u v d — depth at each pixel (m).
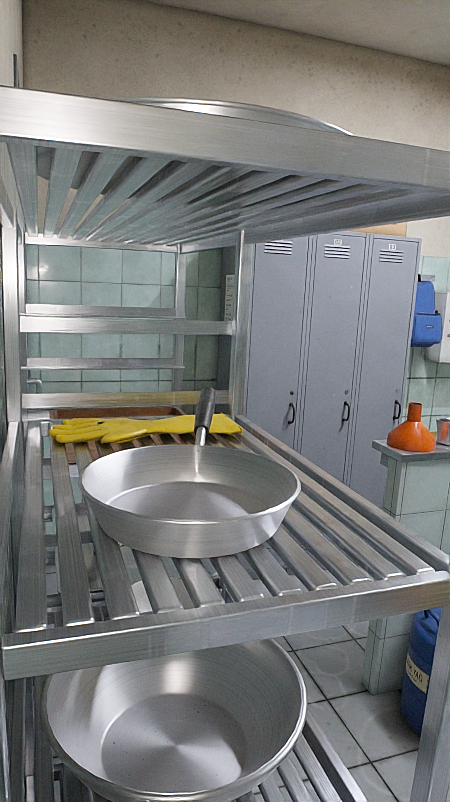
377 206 0.581
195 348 2.958
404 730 1.919
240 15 2.623
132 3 2.509
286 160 0.347
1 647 0.357
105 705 0.750
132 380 2.886
